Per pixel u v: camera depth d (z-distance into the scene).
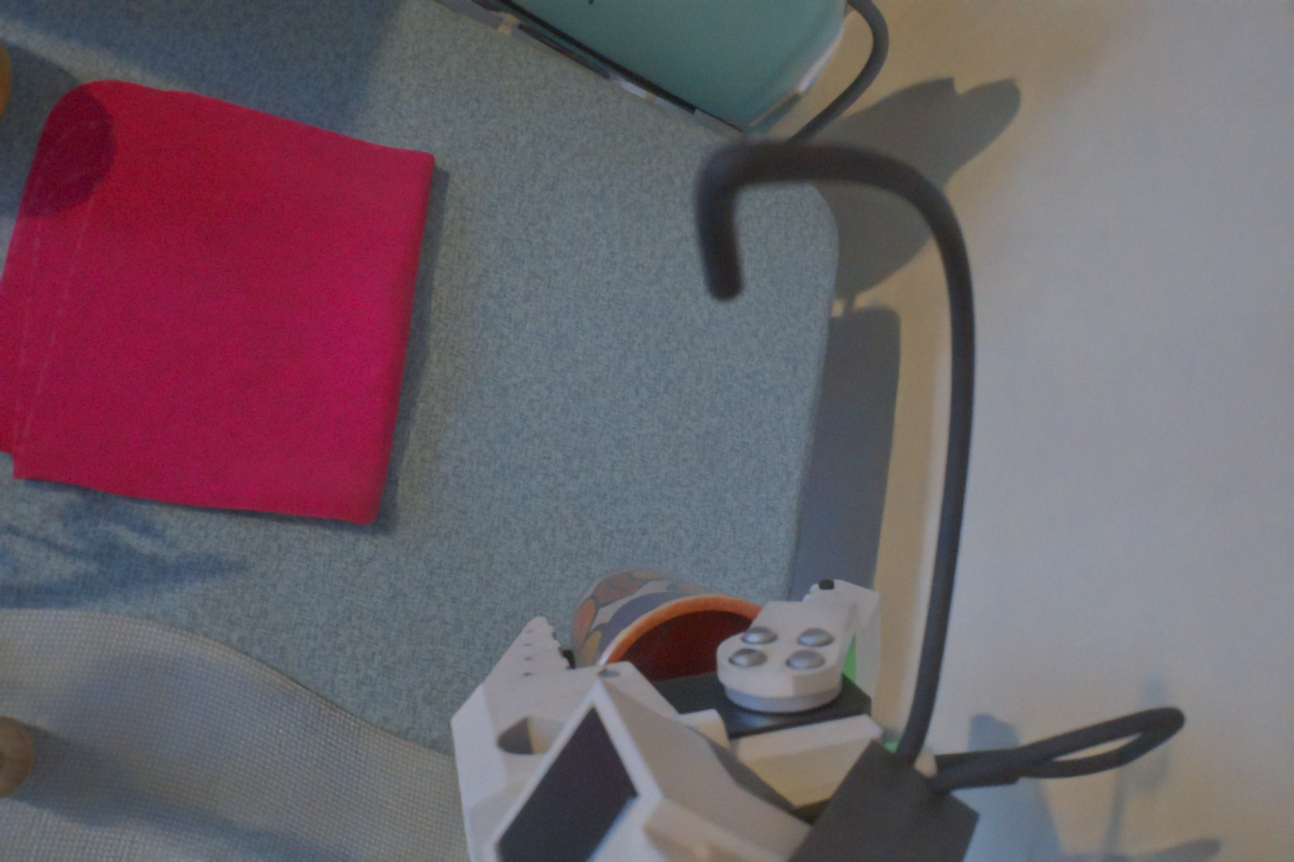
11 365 0.288
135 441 0.298
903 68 0.608
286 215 0.332
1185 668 0.332
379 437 0.330
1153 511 0.364
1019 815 0.374
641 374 0.384
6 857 0.263
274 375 0.321
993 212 0.496
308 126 0.343
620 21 0.398
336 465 0.322
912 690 0.447
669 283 0.397
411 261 0.345
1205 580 0.336
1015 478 0.431
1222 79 0.388
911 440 0.501
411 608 0.330
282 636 0.311
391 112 0.360
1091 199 0.438
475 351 0.357
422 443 0.343
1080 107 0.460
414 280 0.346
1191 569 0.342
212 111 0.329
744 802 0.138
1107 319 0.411
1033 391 0.437
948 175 0.537
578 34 0.409
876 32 0.440
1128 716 0.147
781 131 0.729
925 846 0.138
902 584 0.475
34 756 0.271
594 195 0.390
